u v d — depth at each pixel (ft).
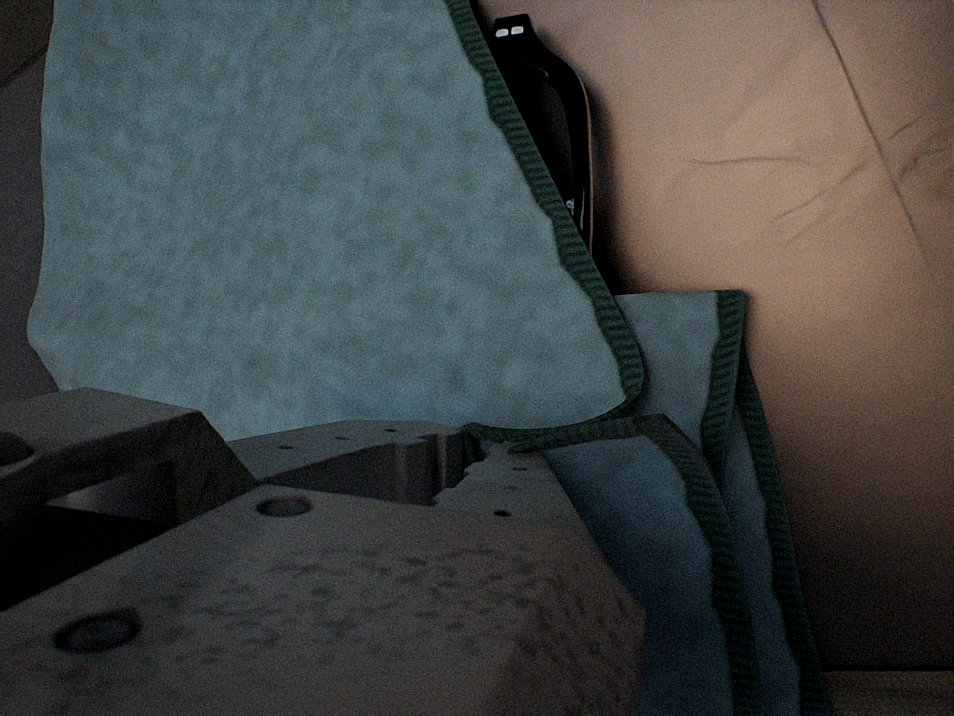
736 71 0.439
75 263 0.587
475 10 0.486
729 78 0.441
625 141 0.464
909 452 0.433
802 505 0.455
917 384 0.427
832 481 0.448
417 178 0.447
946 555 0.433
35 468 0.208
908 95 0.412
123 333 0.532
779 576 0.454
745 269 0.450
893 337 0.428
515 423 0.421
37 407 0.259
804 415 0.449
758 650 0.452
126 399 0.272
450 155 0.444
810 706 0.455
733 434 0.447
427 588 0.171
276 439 0.359
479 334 0.421
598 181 0.473
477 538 0.197
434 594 0.169
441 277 0.431
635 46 0.456
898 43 0.411
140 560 0.180
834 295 0.436
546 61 0.438
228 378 0.478
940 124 0.409
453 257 0.432
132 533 0.226
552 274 0.415
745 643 0.391
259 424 0.461
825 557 0.455
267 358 0.464
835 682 0.457
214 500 0.272
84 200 0.596
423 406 0.431
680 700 0.395
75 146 0.589
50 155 0.597
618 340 0.405
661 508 0.393
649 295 0.417
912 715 0.445
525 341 0.416
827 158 0.429
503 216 0.429
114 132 0.578
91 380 0.532
